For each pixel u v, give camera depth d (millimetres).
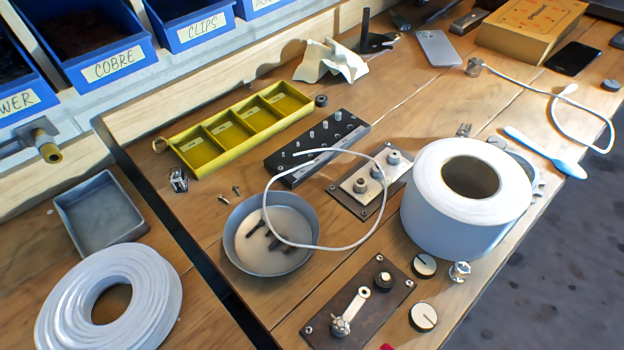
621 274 1371
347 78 745
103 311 480
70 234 530
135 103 629
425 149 491
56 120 569
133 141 669
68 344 399
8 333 466
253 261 488
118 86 609
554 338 1228
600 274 1374
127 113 628
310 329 425
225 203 566
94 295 465
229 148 650
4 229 575
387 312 439
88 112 598
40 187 593
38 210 599
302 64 829
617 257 1418
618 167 1728
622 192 1628
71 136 601
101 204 599
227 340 450
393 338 426
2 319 478
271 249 500
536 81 757
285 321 444
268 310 454
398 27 922
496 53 836
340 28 913
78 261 532
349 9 896
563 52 815
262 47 763
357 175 583
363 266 482
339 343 417
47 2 467
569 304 1302
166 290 443
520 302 1314
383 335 429
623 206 1577
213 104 744
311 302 459
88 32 441
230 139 666
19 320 476
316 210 555
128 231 529
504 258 491
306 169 589
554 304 1304
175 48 439
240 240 511
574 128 657
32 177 574
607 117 674
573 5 858
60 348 397
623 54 814
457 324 435
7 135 532
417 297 458
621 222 1524
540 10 846
